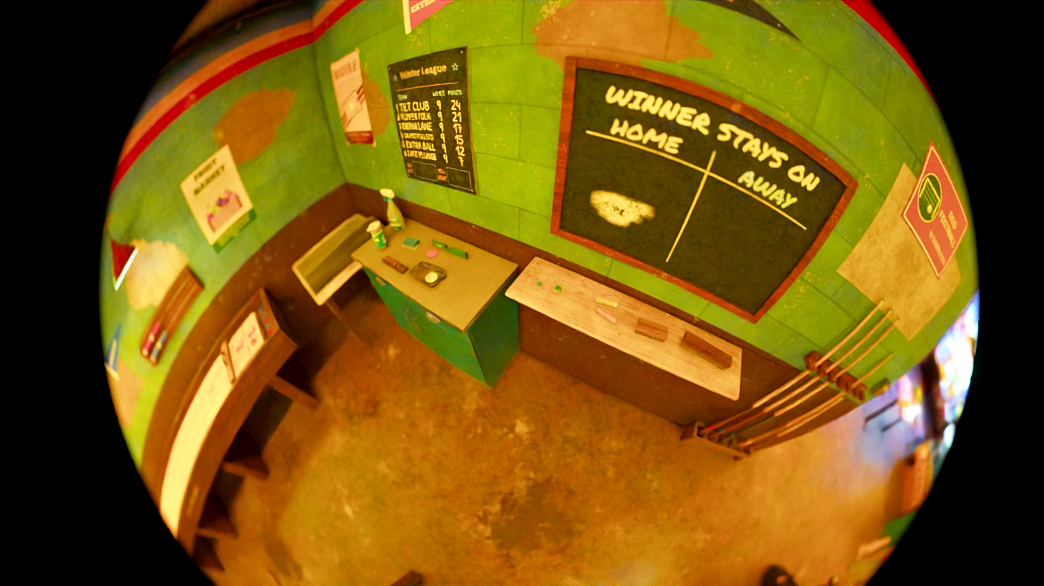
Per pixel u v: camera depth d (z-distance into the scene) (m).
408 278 1.136
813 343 0.601
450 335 1.212
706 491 1.169
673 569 0.804
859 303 0.390
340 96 0.948
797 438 1.267
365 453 1.269
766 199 0.474
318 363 1.640
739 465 1.250
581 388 1.731
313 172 1.277
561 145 0.694
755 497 1.036
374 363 1.728
